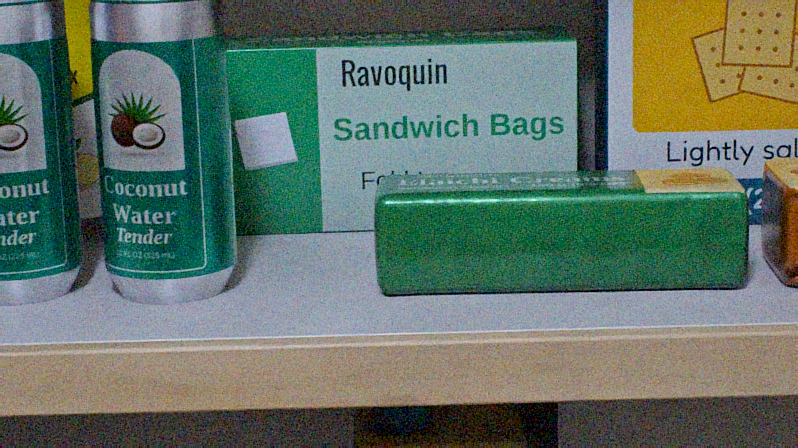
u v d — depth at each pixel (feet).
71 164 2.467
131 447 3.258
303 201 2.821
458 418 2.995
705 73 2.752
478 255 2.423
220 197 2.434
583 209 2.406
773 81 2.754
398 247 2.423
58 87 2.421
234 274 2.595
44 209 2.428
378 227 2.422
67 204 2.461
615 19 2.733
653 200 2.404
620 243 2.414
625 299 2.407
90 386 2.254
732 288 2.442
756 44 2.740
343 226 2.832
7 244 2.417
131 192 2.393
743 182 2.794
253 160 2.802
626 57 2.748
